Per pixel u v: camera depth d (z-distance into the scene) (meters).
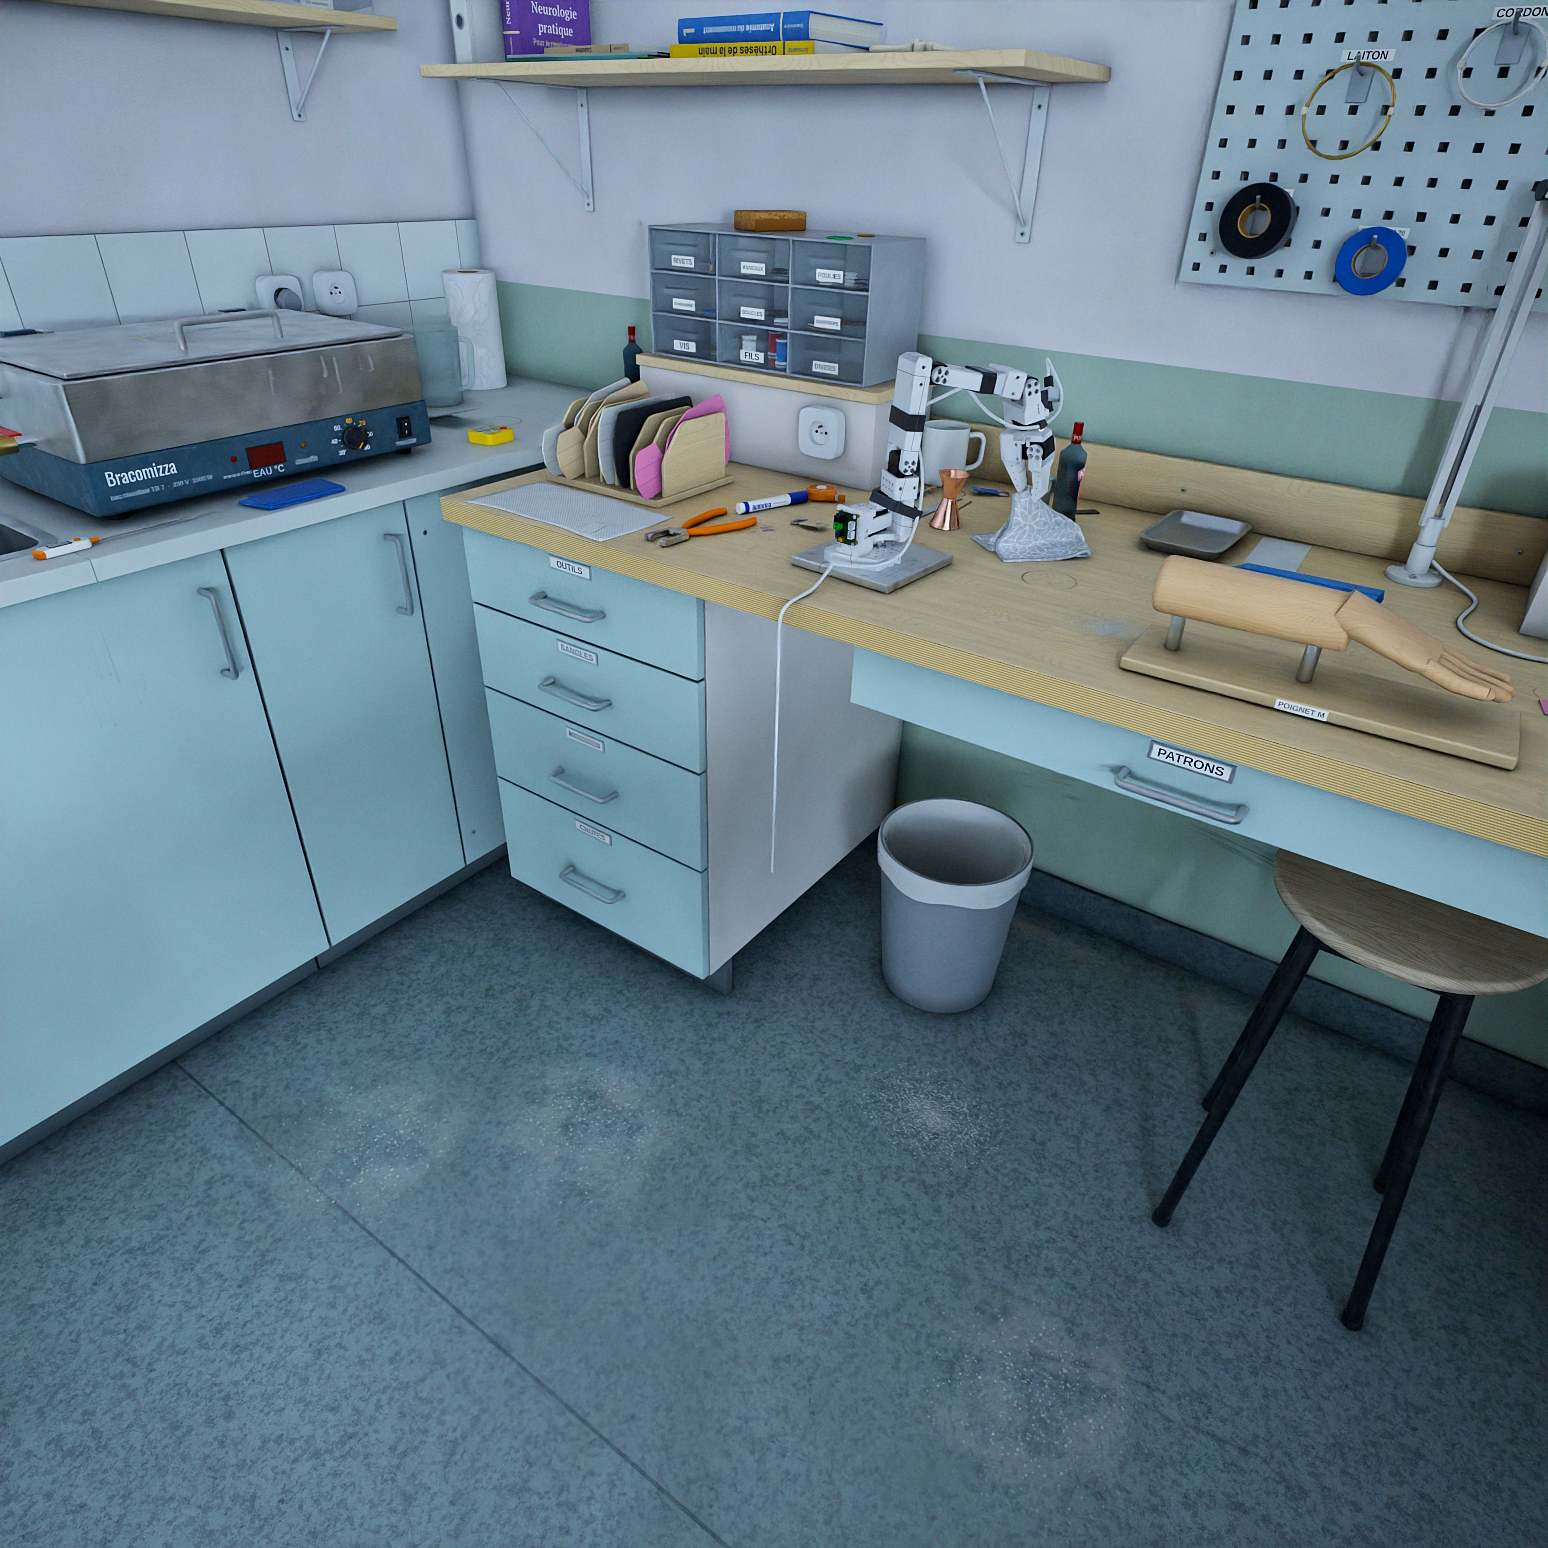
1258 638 1.219
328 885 1.788
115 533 1.377
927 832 1.916
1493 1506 1.197
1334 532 1.501
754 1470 1.210
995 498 1.691
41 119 1.591
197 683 1.477
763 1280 1.414
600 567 1.468
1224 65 1.345
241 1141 1.587
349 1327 1.344
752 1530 1.158
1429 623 1.273
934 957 1.779
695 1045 1.781
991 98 1.545
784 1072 1.734
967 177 1.613
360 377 1.625
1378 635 0.993
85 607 1.322
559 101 1.998
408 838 1.905
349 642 1.663
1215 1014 1.877
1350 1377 1.321
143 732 1.436
